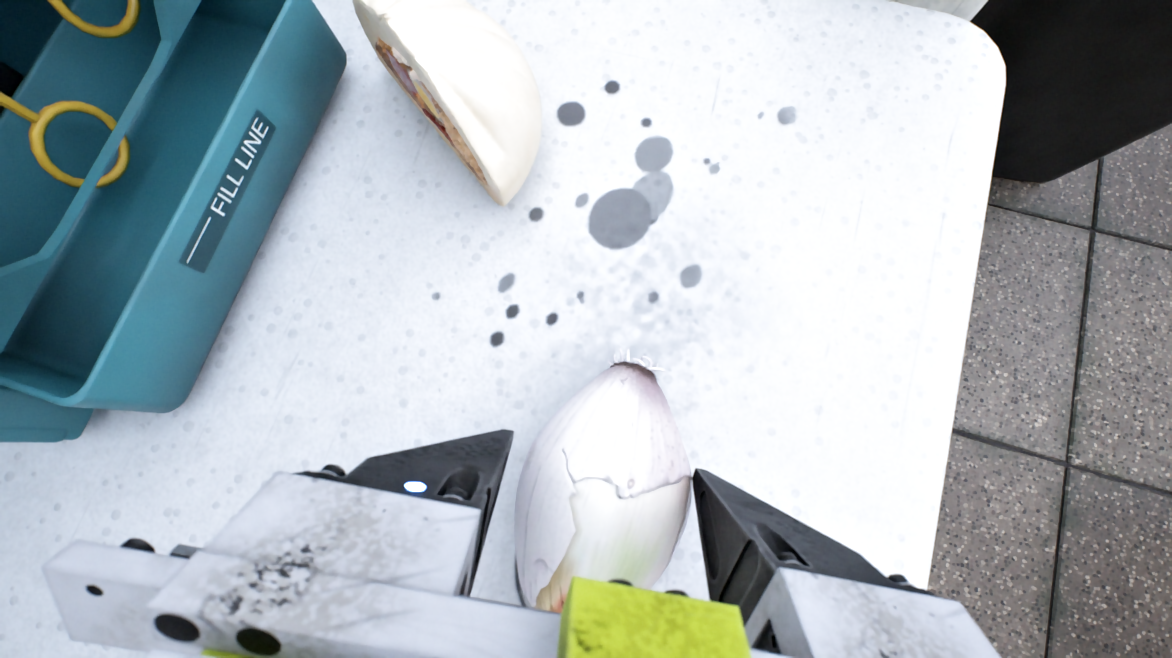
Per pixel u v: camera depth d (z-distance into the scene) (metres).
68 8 0.179
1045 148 0.892
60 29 0.196
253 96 0.190
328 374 0.212
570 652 0.065
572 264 0.219
